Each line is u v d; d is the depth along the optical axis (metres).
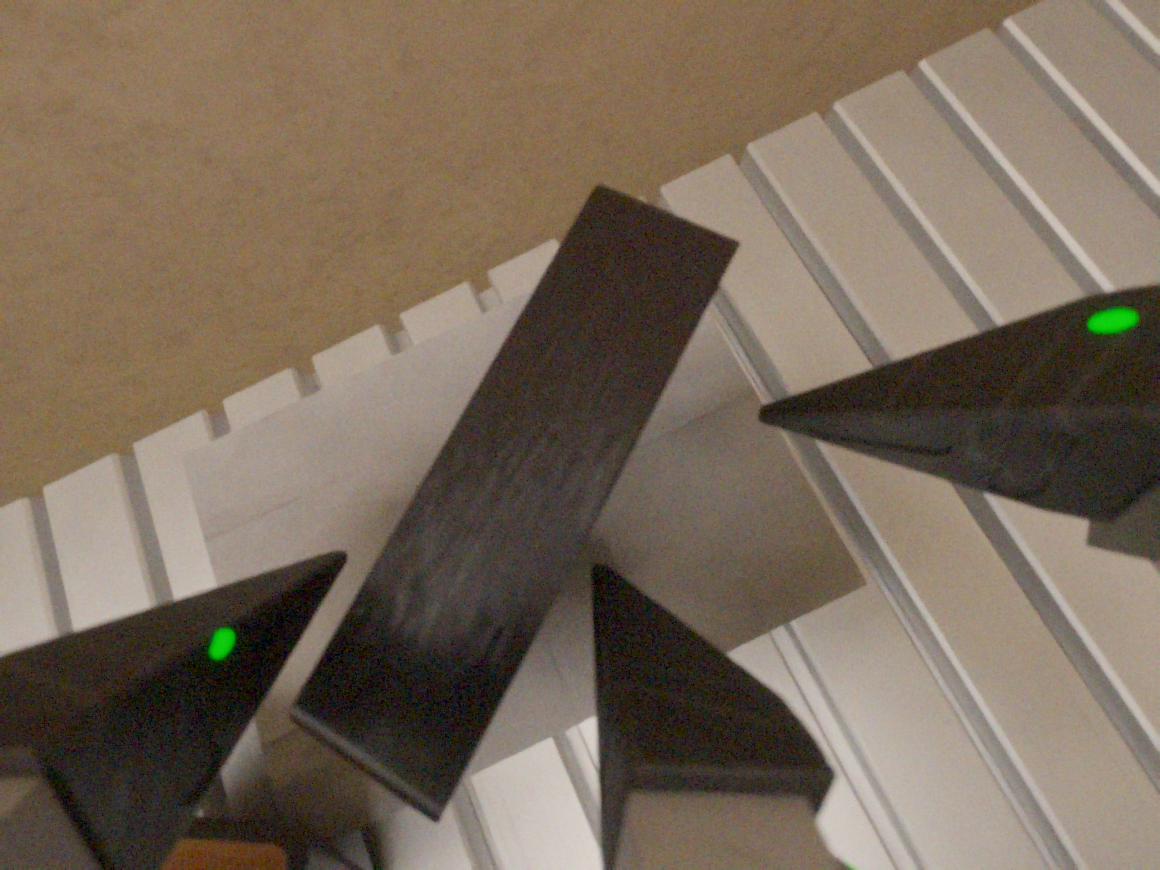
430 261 0.259
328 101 0.157
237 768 0.144
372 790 0.140
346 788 0.140
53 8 0.110
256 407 0.167
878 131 0.168
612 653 0.066
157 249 0.179
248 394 0.169
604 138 0.232
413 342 0.167
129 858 0.052
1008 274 0.154
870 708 0.133
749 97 0.252
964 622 0.136
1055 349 0.062
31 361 0.201
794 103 0.275
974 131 0.166
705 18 0.194
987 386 0.065
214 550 0.158
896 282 0.157
